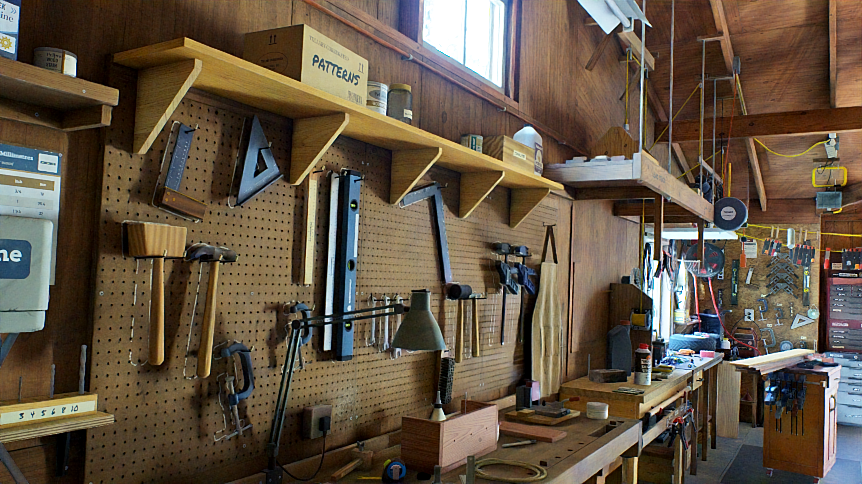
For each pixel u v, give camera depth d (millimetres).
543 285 3432
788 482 5080
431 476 1976
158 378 1541
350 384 2156
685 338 5922
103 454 1425
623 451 2658
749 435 6679
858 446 6358
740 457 5791
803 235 7147
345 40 2150
